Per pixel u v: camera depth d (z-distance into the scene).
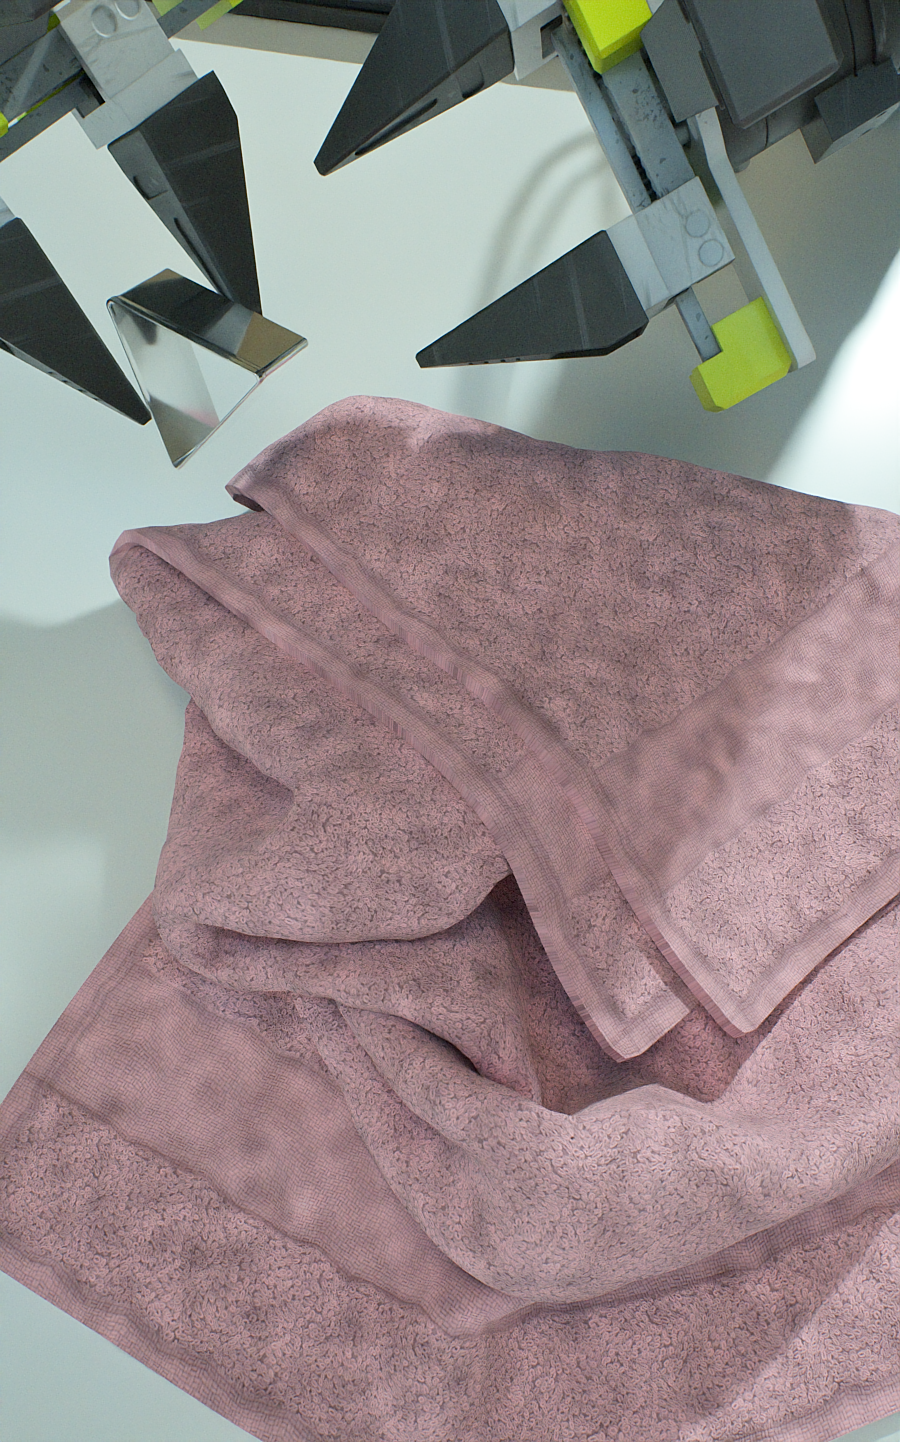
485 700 0.317
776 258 0.460
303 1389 0.290
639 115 0.312
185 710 0.355
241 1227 0.305
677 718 0.339
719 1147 0.272
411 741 0.307
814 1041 0.316
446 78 0.308
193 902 0.290
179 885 0.295
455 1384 0.282
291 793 0.324
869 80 0.307
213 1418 0.291
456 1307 0.285
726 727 0.348
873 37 0.299
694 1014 0.317
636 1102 0.279
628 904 0.314
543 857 0.300
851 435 0.425
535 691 0.320
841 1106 0.295
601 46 0.297
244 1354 0.293
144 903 0.340
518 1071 0.294
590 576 0.354
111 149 0.335
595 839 0.310
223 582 0.348
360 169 0.474
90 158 0.472
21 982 0.334
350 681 0.320
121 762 0.363
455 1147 0.289
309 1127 0.316
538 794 0.305
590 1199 0.263
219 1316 0.296
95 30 0.306
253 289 0.347
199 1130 0.315
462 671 0.319
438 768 0.304
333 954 0.297
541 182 0.474
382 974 0.290
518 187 0.473
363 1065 0.305
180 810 0.334
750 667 0.355
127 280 0.446
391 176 0.473
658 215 0.314
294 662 0.332
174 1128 0.315
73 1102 0.317
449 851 0.292
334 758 0.298
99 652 0.379
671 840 0.323
